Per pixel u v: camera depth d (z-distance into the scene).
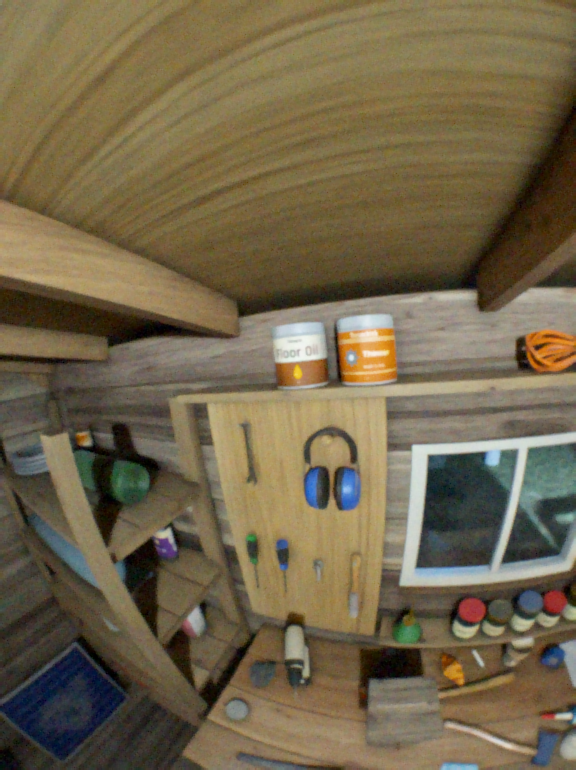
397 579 0.600
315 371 0.495
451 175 0.208
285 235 0.357
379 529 0.580
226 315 0.601
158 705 0.774
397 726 0.268
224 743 0.321
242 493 0.707
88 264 0.277
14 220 0.171
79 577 0.629
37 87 0.066
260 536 0.712
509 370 0.420
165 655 0.455
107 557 0.409
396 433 0.556
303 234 0.356
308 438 0.612
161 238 0.326
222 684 0.731
